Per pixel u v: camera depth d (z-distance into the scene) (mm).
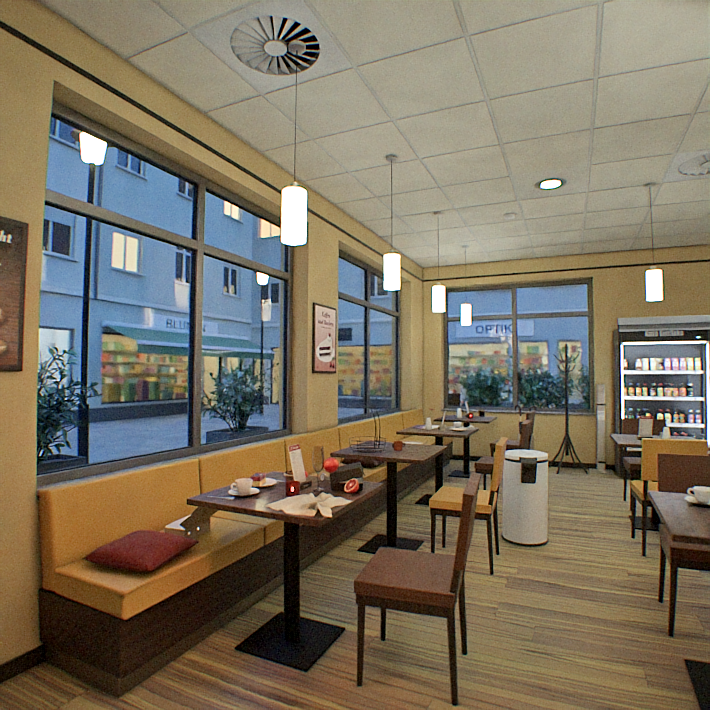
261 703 1794
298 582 2258
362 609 1922
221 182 3344
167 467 2607
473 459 7090
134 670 1821
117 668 1773
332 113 3032
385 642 2245
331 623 2424
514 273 6929
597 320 6440
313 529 3168
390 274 3571
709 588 2711
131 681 1850
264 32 2288
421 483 5609
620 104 2844
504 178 4037
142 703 1766
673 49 2307
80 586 1880
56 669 1949
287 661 2063
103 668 1808
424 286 7515
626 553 3329
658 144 3334
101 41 2294
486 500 3163
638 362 5977
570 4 2048
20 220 1968
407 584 1885
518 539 3555
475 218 5110
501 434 6937
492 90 2751
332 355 4612
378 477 4179
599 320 6429
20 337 1951
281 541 2814
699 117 2939
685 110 2868
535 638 2256
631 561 3179
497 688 1883
